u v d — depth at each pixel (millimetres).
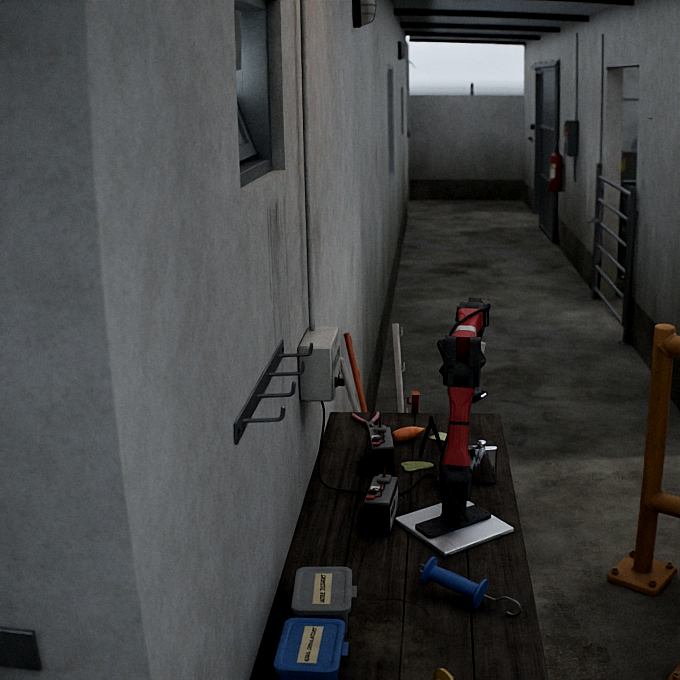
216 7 1361
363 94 4438
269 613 1852
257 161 1961
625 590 3384
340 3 3274
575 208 9246
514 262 9662
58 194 882
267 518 1842
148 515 1050
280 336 2009
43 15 833
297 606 1744
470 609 1859
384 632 1775
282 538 2030
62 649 1038
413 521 2220
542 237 11173
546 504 4143
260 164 1909
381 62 6073
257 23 1940
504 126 14315
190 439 1247
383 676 1633
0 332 928
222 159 1431
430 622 1806
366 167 4663
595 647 3031
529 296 8146
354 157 3927
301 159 2315
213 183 1373
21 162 875
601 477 4405
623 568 3487
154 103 1064
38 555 1002
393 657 1691
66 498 977
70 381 937
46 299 913
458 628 1782
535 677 1611
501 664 1656
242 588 1584
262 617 1772
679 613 3199
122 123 951
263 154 2020
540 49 11888
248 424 1653
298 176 2265
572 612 3258
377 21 5608
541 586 3449
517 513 2270
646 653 2973
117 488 967
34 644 1032
